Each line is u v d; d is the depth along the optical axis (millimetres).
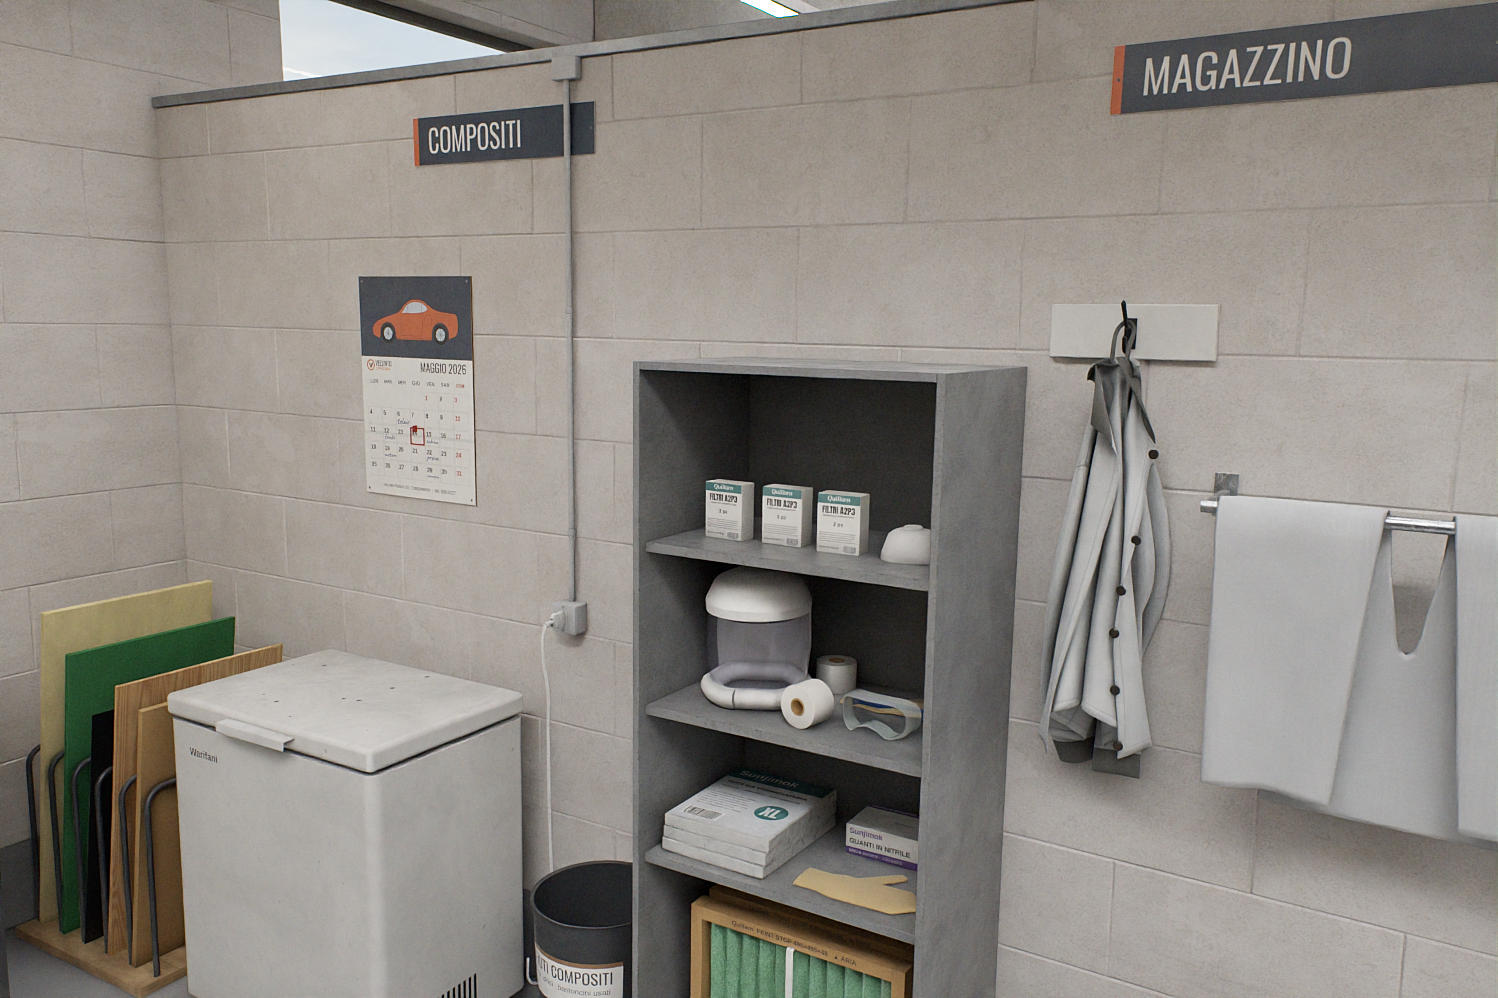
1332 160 2005
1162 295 2172
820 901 2274
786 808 2492
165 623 3575
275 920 2873
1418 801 1929
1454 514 1981
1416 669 1910
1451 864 2051
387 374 3252
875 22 2392
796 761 2713
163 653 3464
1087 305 2226
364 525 3390
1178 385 2178
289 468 3529
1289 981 2217
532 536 3059
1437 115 1921
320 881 2763
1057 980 2457
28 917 3552
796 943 2393
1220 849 2249
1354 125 1982
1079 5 2183
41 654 3293
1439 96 1917
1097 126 2194
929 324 2414
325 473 3448
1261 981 2243
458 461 3155
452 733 2822
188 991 3111
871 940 2387
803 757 2702
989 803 2375
